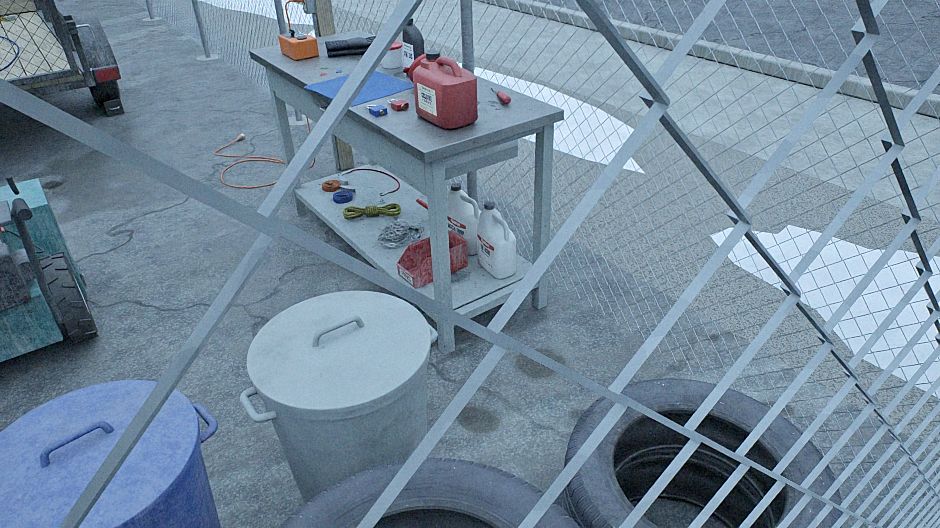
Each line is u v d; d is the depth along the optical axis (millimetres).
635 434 1933
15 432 1545
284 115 3324
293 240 89
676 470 200
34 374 2584
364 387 1642
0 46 4810
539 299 2816
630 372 163
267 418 1683
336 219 3236
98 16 8182
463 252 2783
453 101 2158
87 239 3474
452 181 3938
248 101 5284
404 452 1839
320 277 3105
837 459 2125
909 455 429
